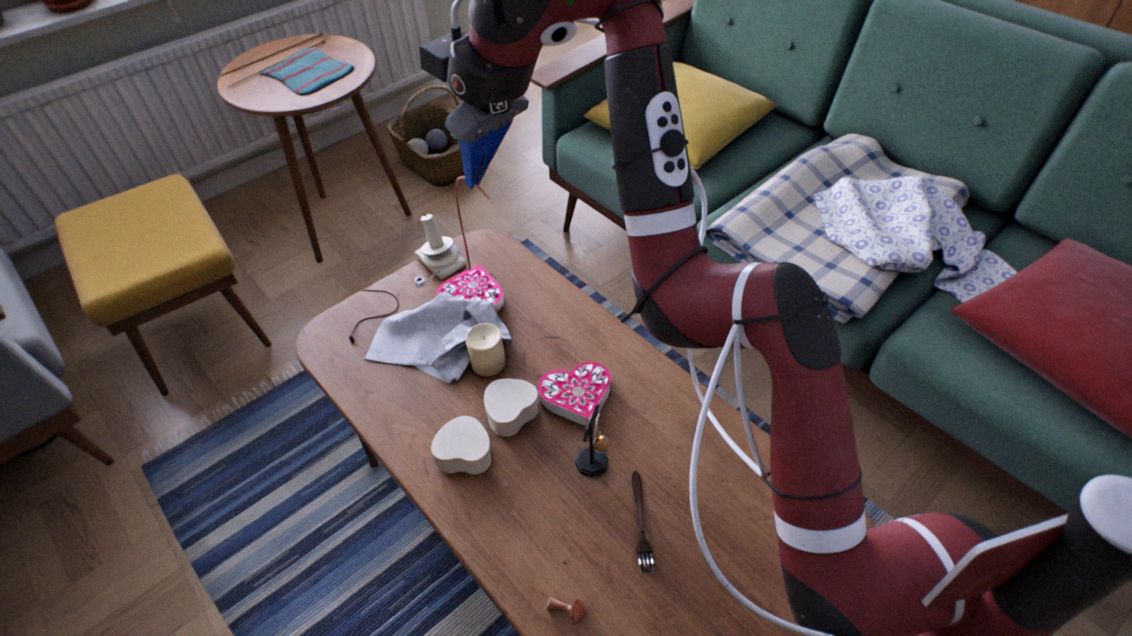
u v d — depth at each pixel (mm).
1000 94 1602
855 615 831
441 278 1522
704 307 812
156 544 1672
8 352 1452
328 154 2746
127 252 1796
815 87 1919
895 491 1702
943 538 877
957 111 1679
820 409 770
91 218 1894
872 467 1748
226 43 2252
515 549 1109
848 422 795
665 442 1232
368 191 2578
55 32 2011
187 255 1781
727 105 1924
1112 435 1306
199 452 1836
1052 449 1306
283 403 1934
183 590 1595
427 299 1489
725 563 1083
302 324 2138
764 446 1220
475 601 1551
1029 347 1361
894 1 1707
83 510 1739
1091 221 1559
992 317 1410
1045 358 1342
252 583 1596
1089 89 1522
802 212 1697
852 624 834
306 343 1415
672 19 2117
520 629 1027
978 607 850
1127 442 1295
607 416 1273
